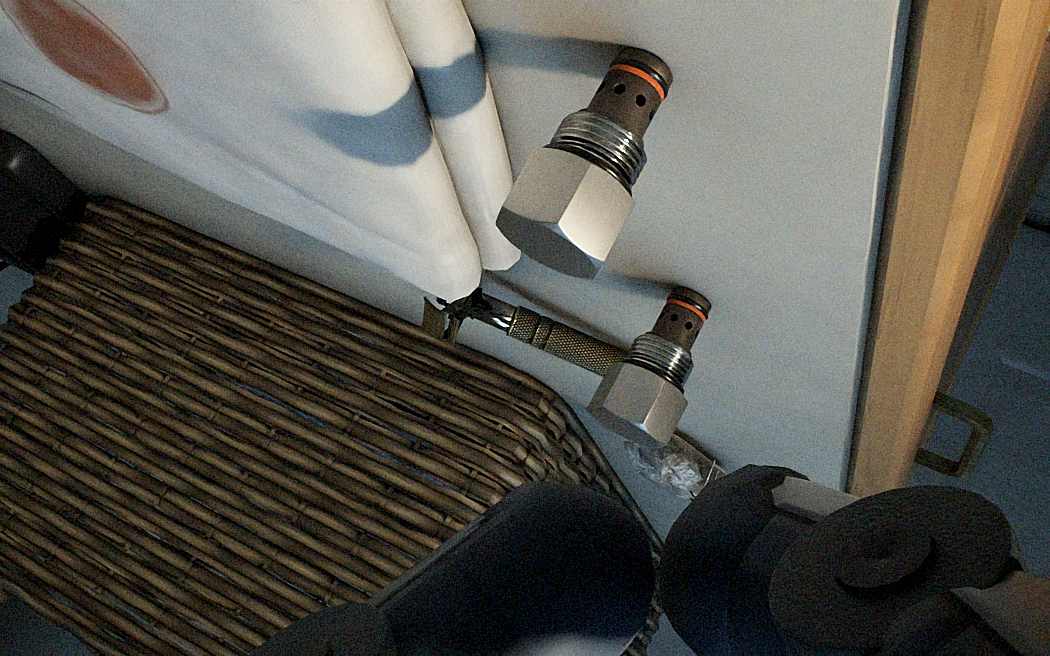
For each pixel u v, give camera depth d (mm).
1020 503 1841
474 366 562
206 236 627
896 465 414
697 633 87
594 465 628
